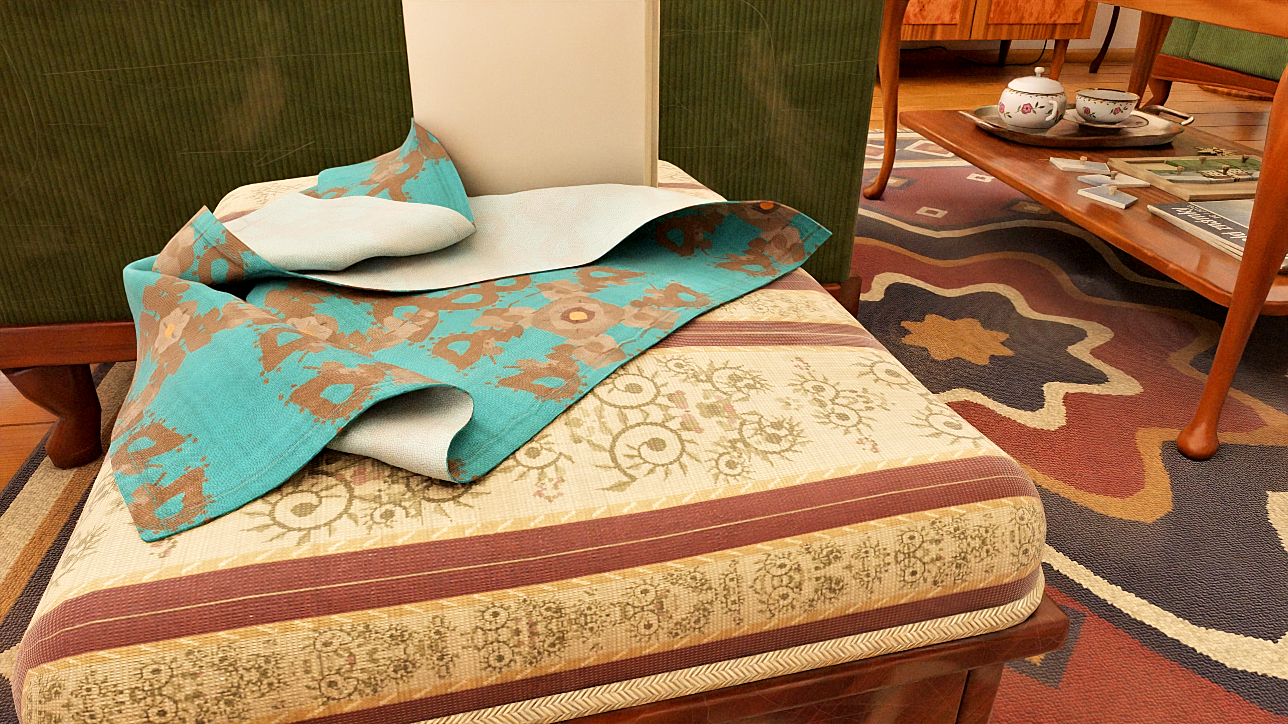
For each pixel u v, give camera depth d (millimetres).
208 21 731
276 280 388
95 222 788
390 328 378
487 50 453
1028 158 1377
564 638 277
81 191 774
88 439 901
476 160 480
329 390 305
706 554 289
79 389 874
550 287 411
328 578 265
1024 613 326
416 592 268
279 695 258
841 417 341
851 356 387
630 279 425
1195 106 2581
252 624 256
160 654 250
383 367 319
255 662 255
